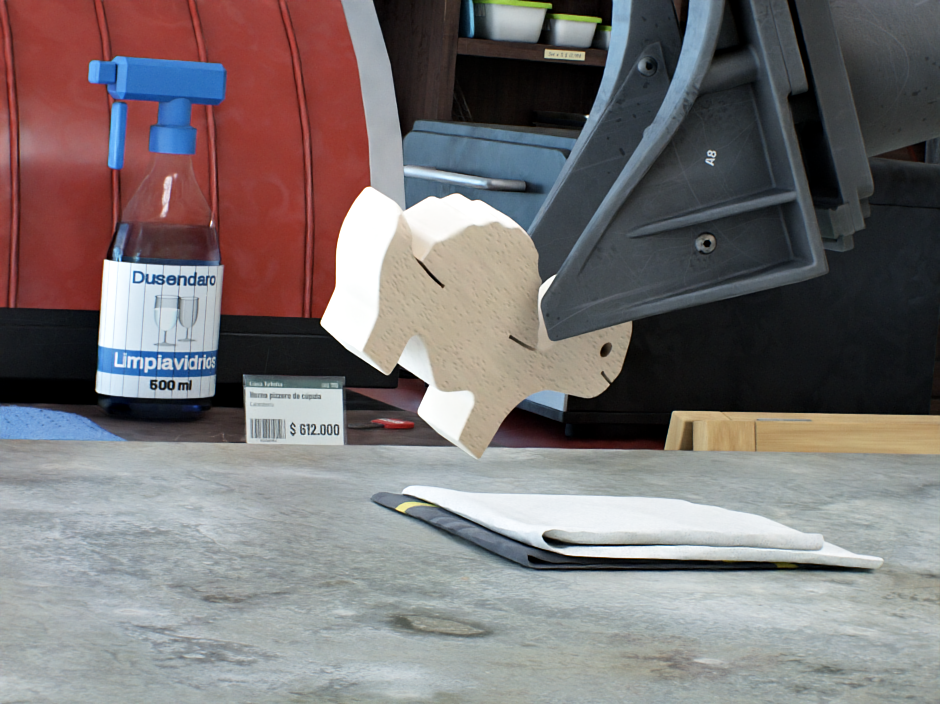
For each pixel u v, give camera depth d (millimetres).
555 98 5940
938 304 2778
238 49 2078
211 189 2026
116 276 1859
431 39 5507
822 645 963
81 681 819
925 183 2752
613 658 915
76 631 889
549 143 2656
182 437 1812
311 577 1017
